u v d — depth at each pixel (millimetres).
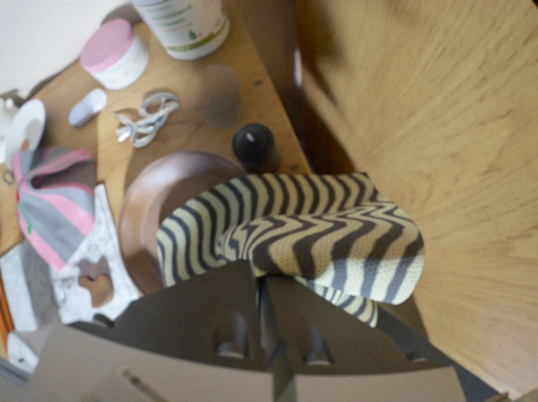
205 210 269
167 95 308
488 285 184
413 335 992
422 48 170
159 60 322
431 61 168
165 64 320
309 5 351
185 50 292
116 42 269
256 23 460
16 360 217
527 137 104
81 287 277
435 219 263
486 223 172
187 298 73
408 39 181
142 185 280
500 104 118
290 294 90
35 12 238
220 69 307
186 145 298
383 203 216
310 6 350
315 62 473
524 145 109
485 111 134
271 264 101
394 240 120
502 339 166
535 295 120
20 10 217
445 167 212
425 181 260
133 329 53
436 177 234
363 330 74
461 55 132
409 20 166
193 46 287
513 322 149
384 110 292
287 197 261
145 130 302
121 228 272
